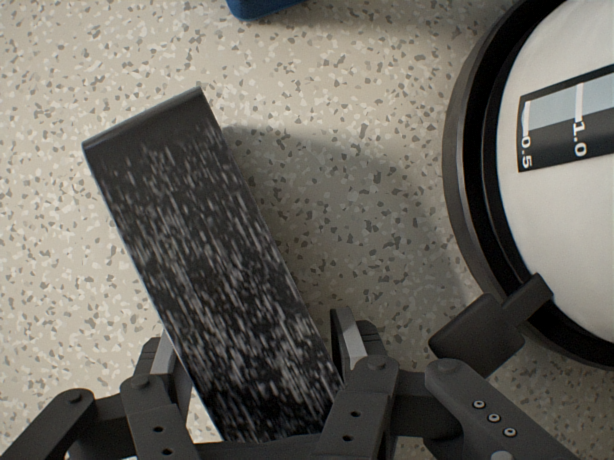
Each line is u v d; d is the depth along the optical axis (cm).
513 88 20.7
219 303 17.2
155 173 17.0
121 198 17.0
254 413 17.2
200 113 17.1
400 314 24.6
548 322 23.2
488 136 22.3
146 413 13.4
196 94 17.2
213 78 24.1
